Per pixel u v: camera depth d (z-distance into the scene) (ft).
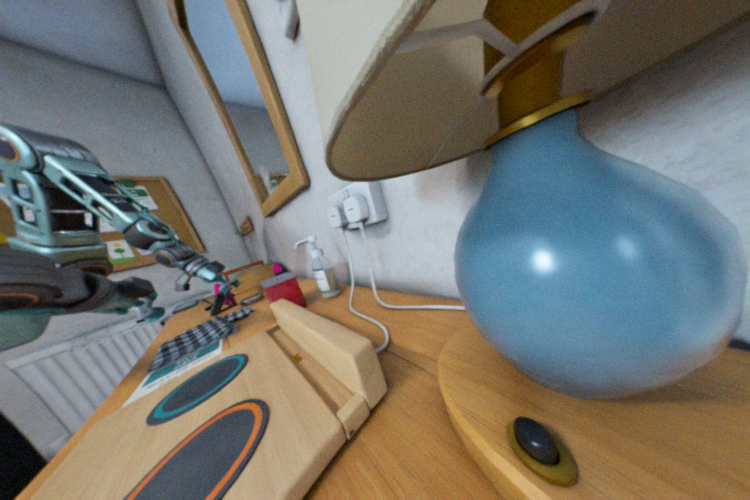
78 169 1.933
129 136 4.600
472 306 0.443
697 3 0.480
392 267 1.435
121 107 4.587
